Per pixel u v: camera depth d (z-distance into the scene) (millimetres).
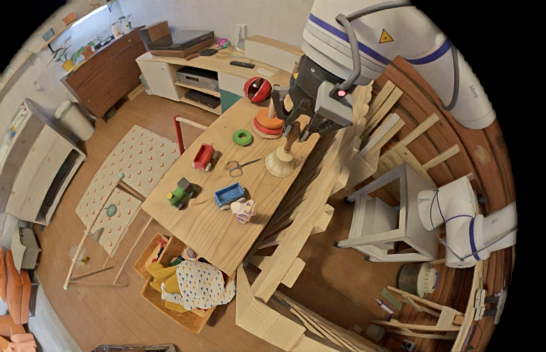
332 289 1011
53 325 846
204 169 396
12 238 660
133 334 928
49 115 728
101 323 926
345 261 1049
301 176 998
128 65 979
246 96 437
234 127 443
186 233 383
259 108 461
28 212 732
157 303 831
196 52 771
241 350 929
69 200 1136
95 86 851
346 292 1003
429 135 498
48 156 758
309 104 192
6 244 639
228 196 377
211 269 910
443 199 323
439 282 657
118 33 585
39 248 970
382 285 1003
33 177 680
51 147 747
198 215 391
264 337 195
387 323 768
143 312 970
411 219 455
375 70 79
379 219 782
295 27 492
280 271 227
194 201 398
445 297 521
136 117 1309
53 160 832
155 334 938
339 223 1104
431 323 535
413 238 440
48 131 633
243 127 443
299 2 306
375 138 787
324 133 238
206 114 1289
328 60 96
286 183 408
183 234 382
